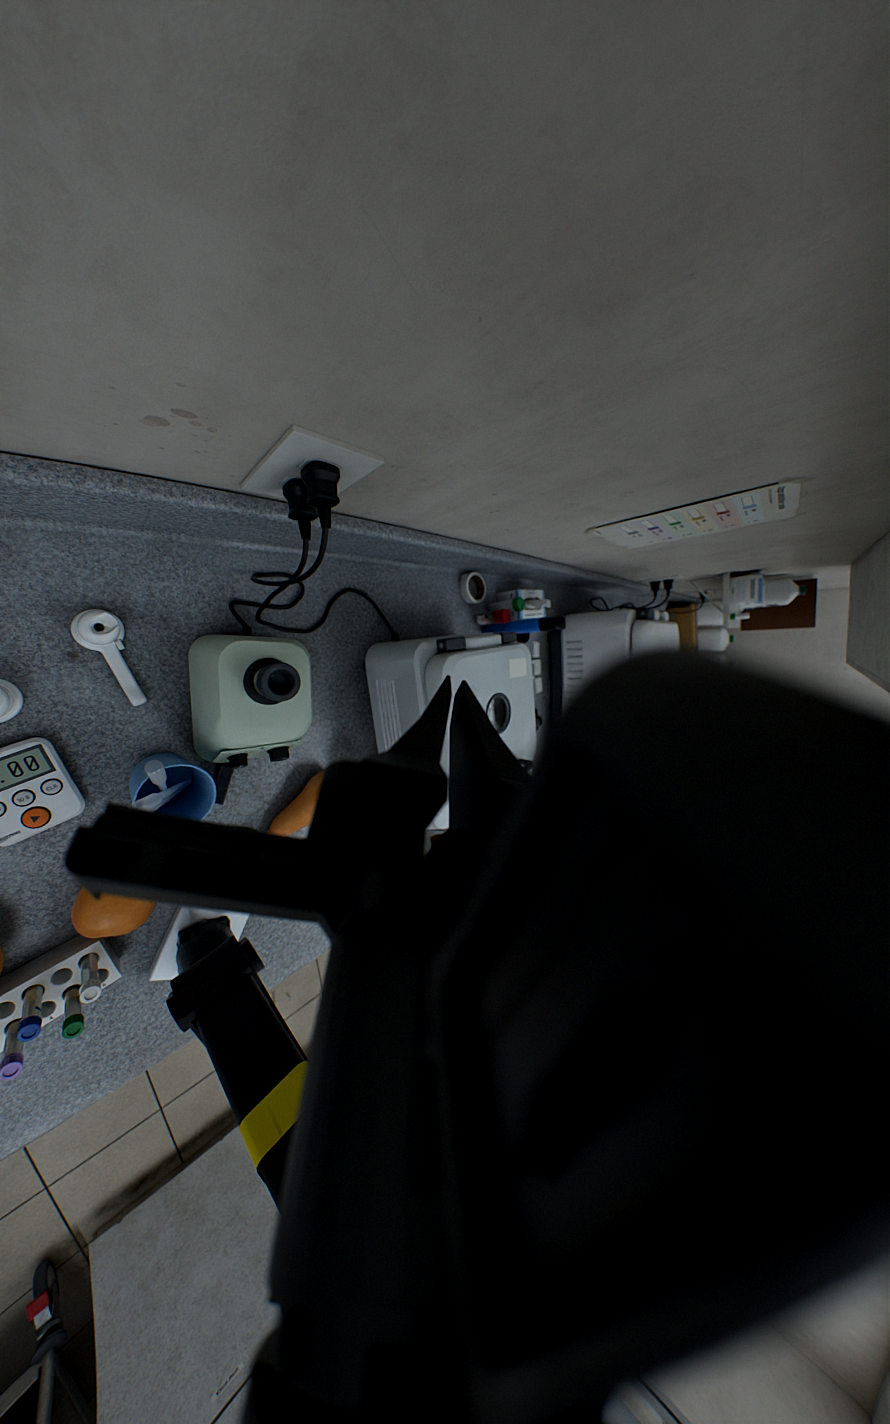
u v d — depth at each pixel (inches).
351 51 3.29
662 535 25.69
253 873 3.32
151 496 12.22
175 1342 27.94
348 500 16.22
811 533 27.07
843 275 6.15
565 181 4.77
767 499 18.97
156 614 15.46
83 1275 36.42
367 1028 2.37
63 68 3.07
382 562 24.02
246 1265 33.23
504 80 3.62
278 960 20.10
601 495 17.75
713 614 80.19
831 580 60.96
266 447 11.36
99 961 13.42
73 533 13.29
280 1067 10.17
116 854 3.08
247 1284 31.86
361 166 4.44
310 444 11.15
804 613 53.40
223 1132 48.37
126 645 14.76
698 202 5.03
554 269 6.21
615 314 7.26
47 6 2.72
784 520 23.16
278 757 17.10
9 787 11.95
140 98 3.41
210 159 4.12
